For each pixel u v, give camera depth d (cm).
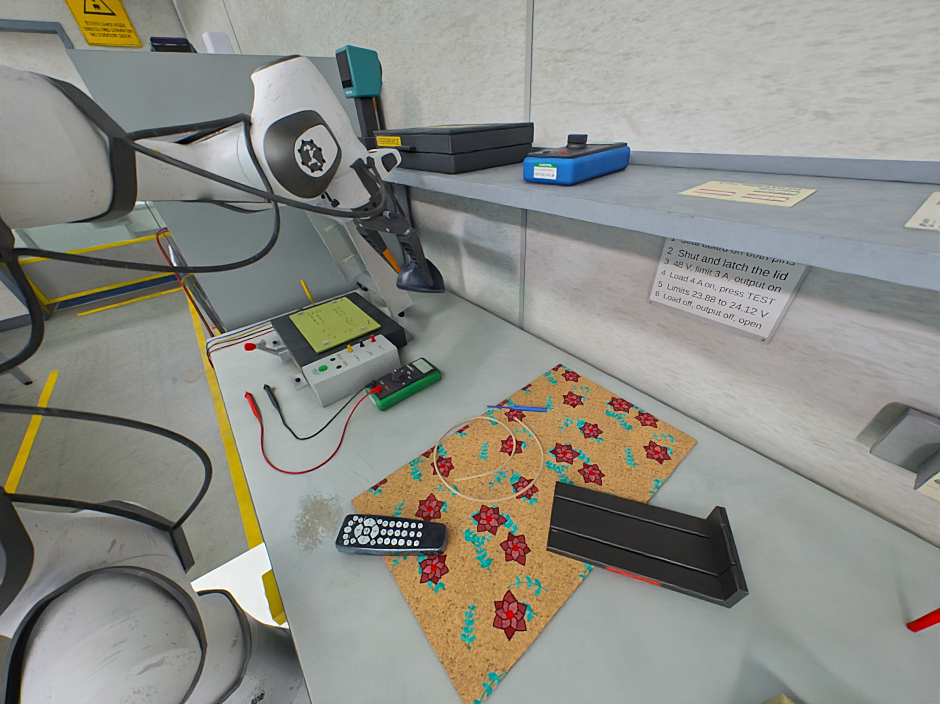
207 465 33.3
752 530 51.5
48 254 25.6
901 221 25.8
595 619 43.6
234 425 75.5
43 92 23.3
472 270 112.7
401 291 89.8
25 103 22.2
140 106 80.2
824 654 39.8
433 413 75.2
